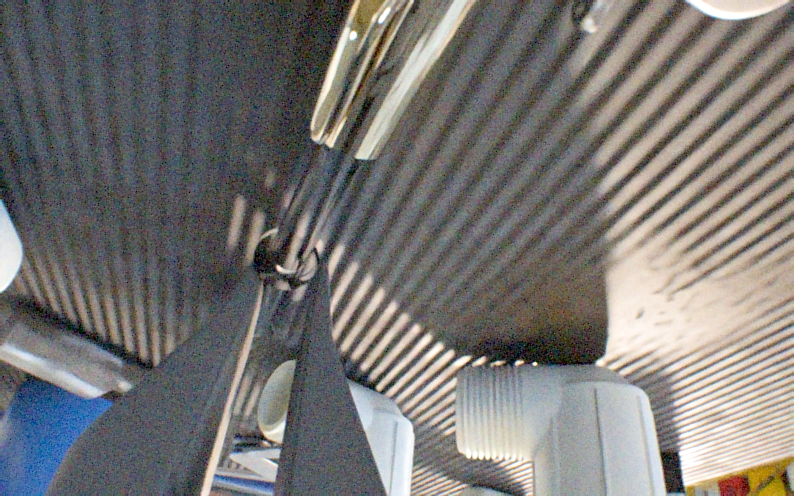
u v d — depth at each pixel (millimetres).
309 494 101
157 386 111
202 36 104
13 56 114
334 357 129
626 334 171
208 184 140
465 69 103
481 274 156
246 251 163
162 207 151
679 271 143
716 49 92
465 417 178
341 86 83
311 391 120
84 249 175
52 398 286
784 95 97
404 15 76
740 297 149
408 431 222
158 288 189
